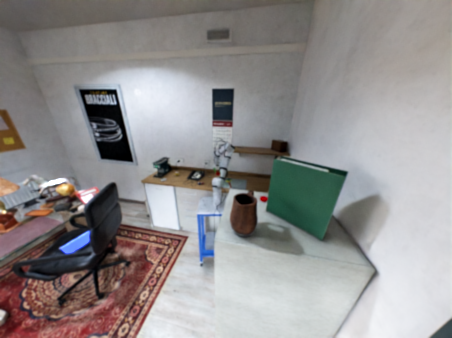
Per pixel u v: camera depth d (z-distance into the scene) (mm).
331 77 991
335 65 954
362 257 570
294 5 1495
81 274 1708
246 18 1607
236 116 2008
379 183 559
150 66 1989
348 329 646
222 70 1837
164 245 2093
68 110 2518
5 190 1459
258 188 1913
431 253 388
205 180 2103
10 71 2152
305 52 1594
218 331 927
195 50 1791
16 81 2214
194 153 2344
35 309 1405
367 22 700
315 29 1362
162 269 1778
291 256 579
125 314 1383
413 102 465
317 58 1255
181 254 1974
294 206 691
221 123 2077
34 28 2066
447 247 359
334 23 1016
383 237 524
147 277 1690
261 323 796
